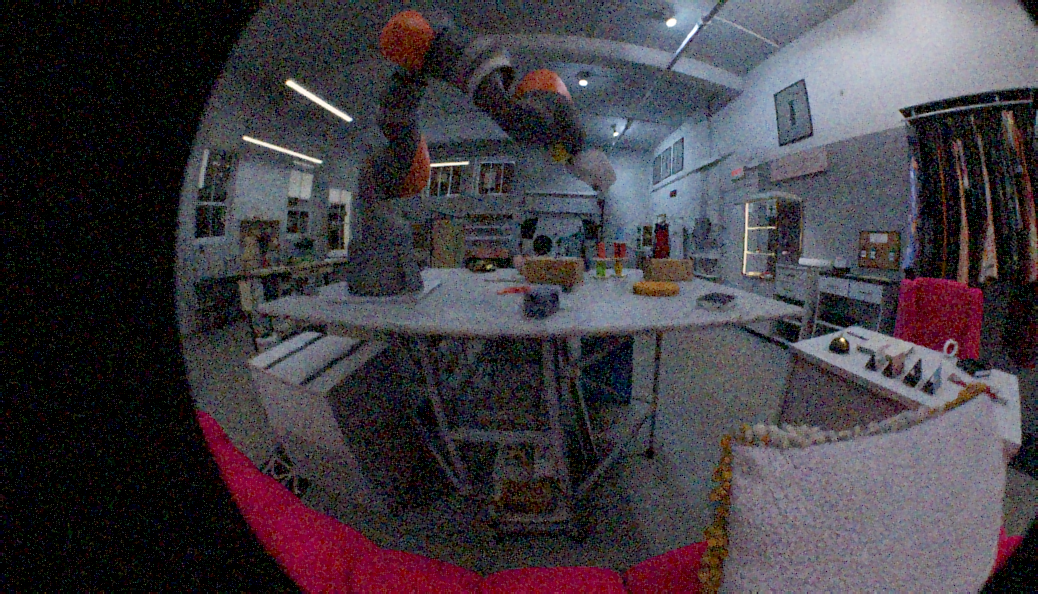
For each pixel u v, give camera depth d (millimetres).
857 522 126
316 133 2393
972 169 753
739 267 4187
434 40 279
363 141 4365
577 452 1194
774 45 2400
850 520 132
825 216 2558
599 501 877
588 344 1556
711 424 1476
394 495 517
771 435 249
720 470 245
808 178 2747
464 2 1652
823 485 178
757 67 3264
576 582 186
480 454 1027
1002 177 502
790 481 198
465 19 1967
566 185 7741
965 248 818
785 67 2721
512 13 2127
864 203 2041
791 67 2619
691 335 3209
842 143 2186
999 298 694
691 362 2429
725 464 249
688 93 4525
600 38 2931
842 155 2218
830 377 705
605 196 8134
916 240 1102
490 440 521
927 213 1208
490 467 958
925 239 1416
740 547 167
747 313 605
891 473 150
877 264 1925
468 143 6619
